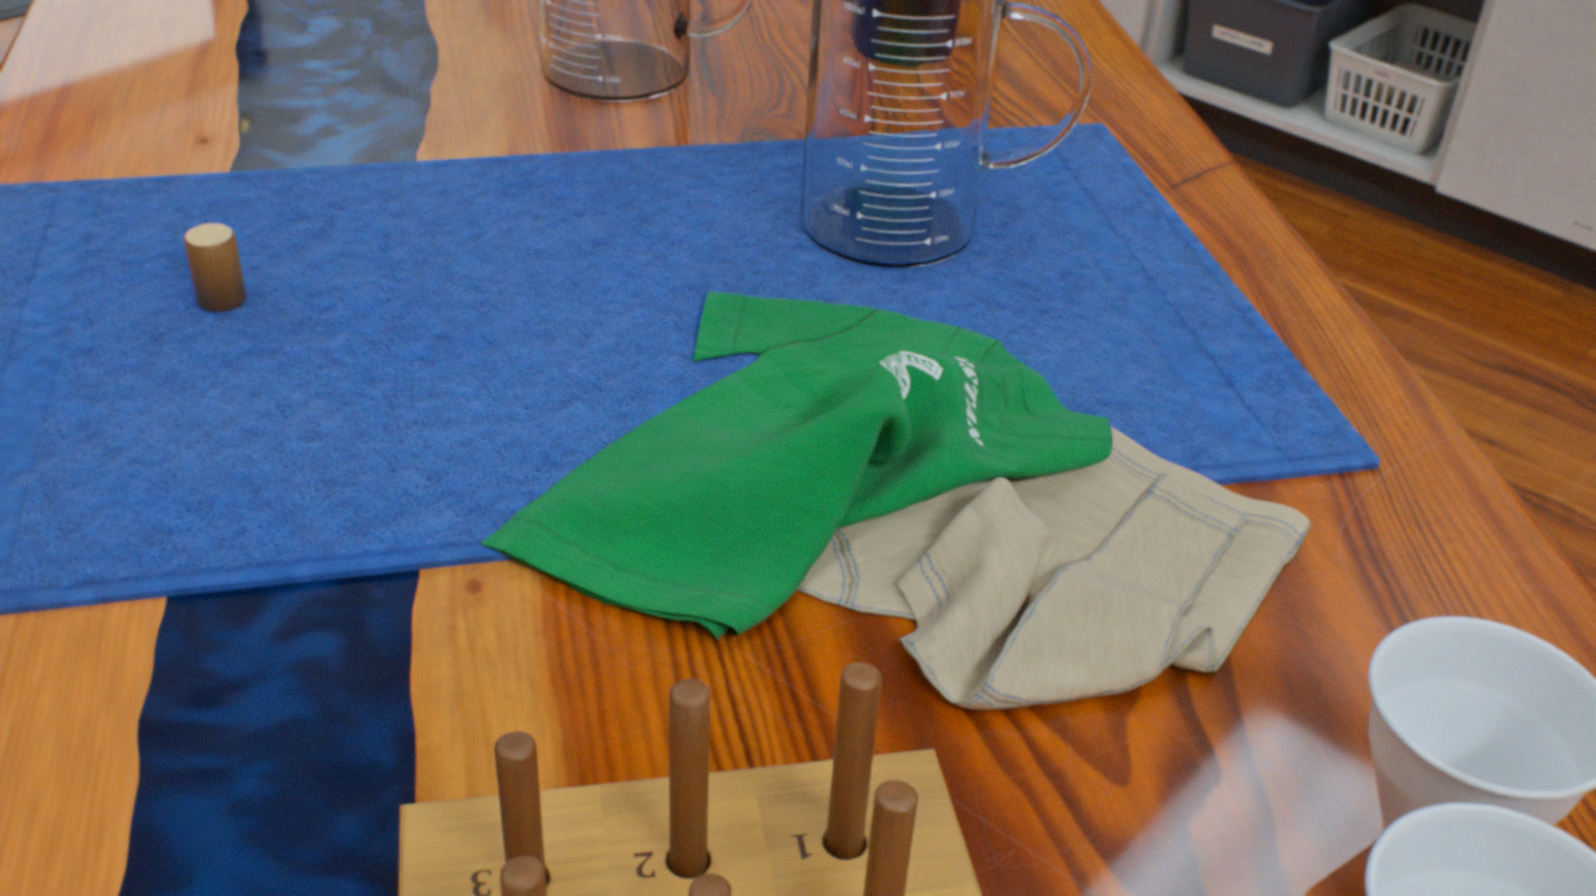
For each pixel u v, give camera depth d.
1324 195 2.644
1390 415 0.807
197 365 0.783
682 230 0.912
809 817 0.540
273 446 0.735
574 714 0.618
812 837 0.533
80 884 0.543
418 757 0.596
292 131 0.994
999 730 0.622
